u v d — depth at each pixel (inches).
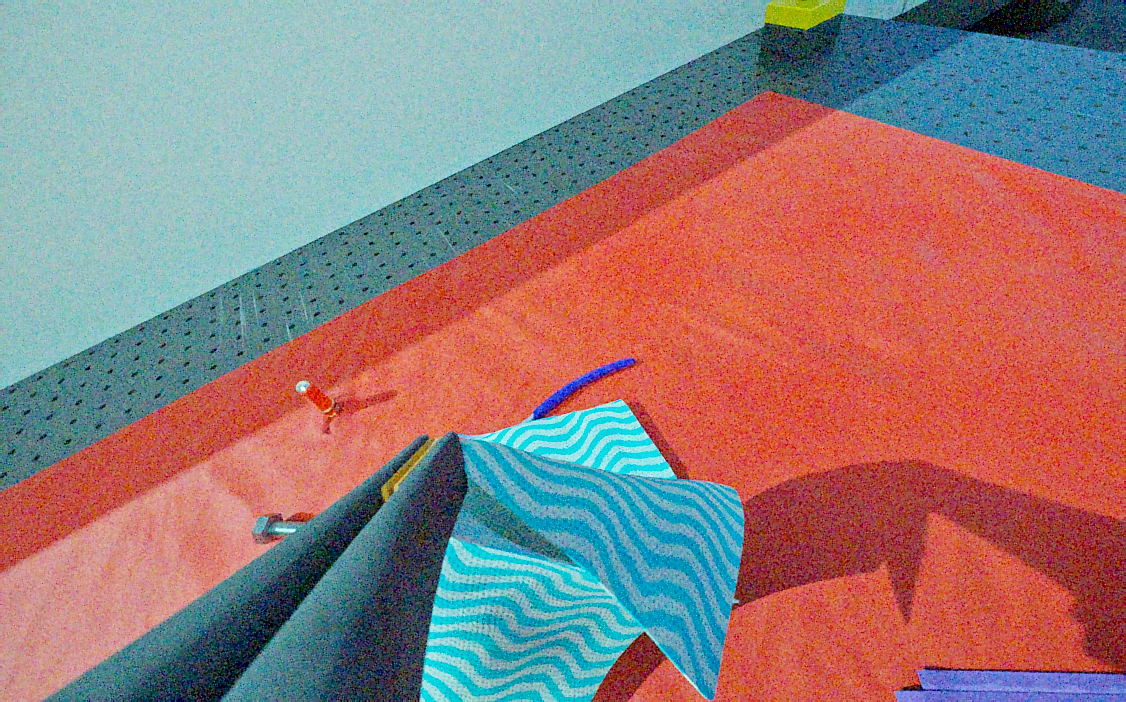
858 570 8.17
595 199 17.50
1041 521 8.11
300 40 15.30
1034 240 12.15
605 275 14.58
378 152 18.84
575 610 6.13
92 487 13.01
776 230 14.38
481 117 20.19
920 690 6.98
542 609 5.83
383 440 12.07
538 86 20.68
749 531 8.93
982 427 9.34
